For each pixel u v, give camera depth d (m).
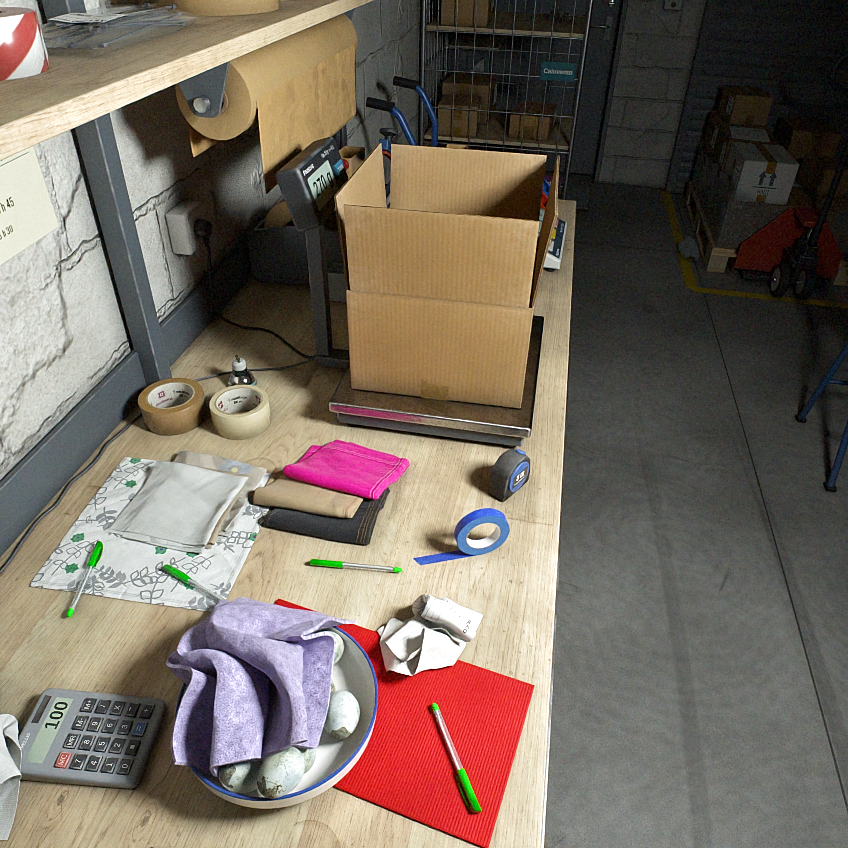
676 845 1.505
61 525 1.020
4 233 0.914
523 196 1.257
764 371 3.075
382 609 0.913
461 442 1.197
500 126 3.662
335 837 0.687
